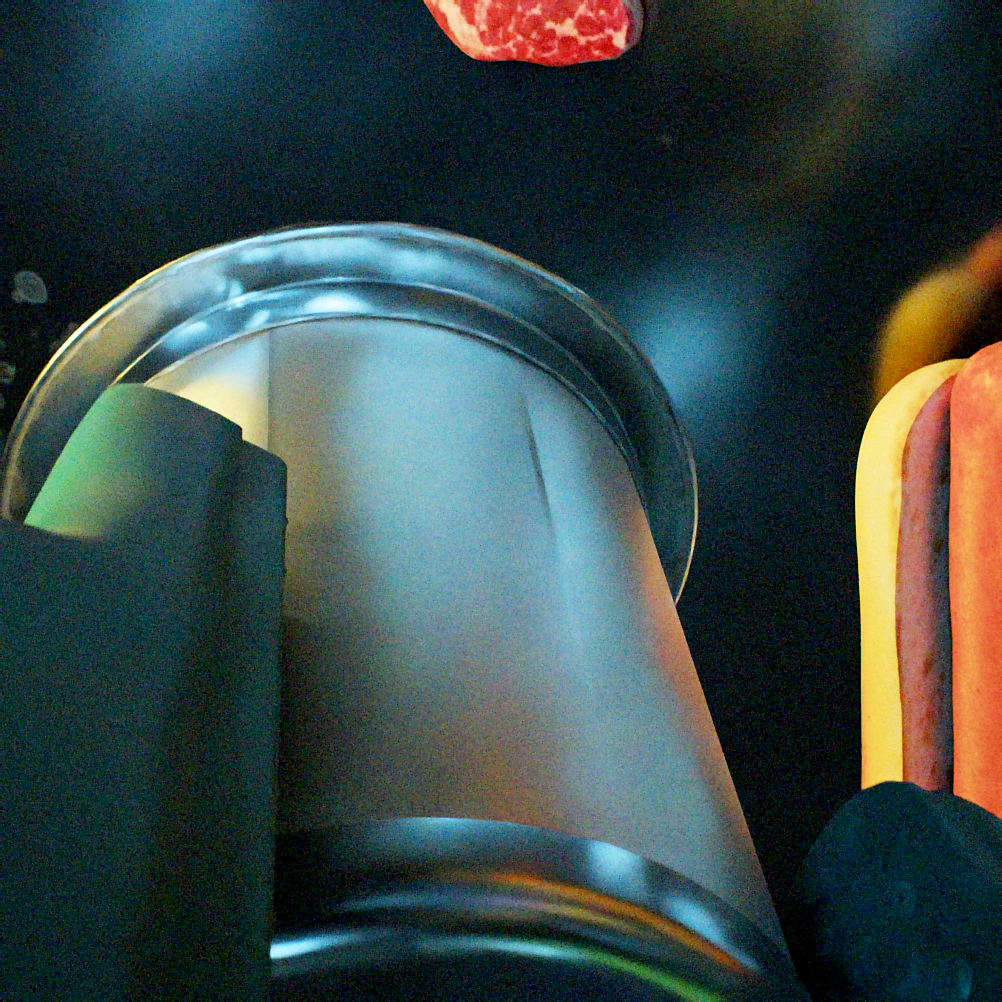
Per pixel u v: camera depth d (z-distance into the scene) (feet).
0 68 0.919
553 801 0.290
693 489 0.491
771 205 0.831
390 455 0.375
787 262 0.840
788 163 0.821
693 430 0.890
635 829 0.295
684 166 0.835
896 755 0.824
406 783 0.285
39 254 0.959
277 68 0.874
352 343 0.419
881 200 0.816
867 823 0.365
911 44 0.785
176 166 0.913
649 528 0.478
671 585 0.512
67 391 0.454
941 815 0.344
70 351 0.445
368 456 0.374
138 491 0.256
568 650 0.332
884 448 0.756
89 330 0.443
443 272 0.447
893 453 0.753
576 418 0.437
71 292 0.963
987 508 0.737
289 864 0.269
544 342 0.458
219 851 0.166
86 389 0.455
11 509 0.473
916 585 0.790
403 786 0.285
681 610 0.936
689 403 0.885
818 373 0.859
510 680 0.315
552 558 0.360
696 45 0.811
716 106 0.819
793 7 0.792
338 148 0.882
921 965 0.325
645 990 0.273
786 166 0.822
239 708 0.201
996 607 0.755
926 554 0.789
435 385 0.407
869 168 0.811
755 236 0.839
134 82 0.900
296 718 0.301
